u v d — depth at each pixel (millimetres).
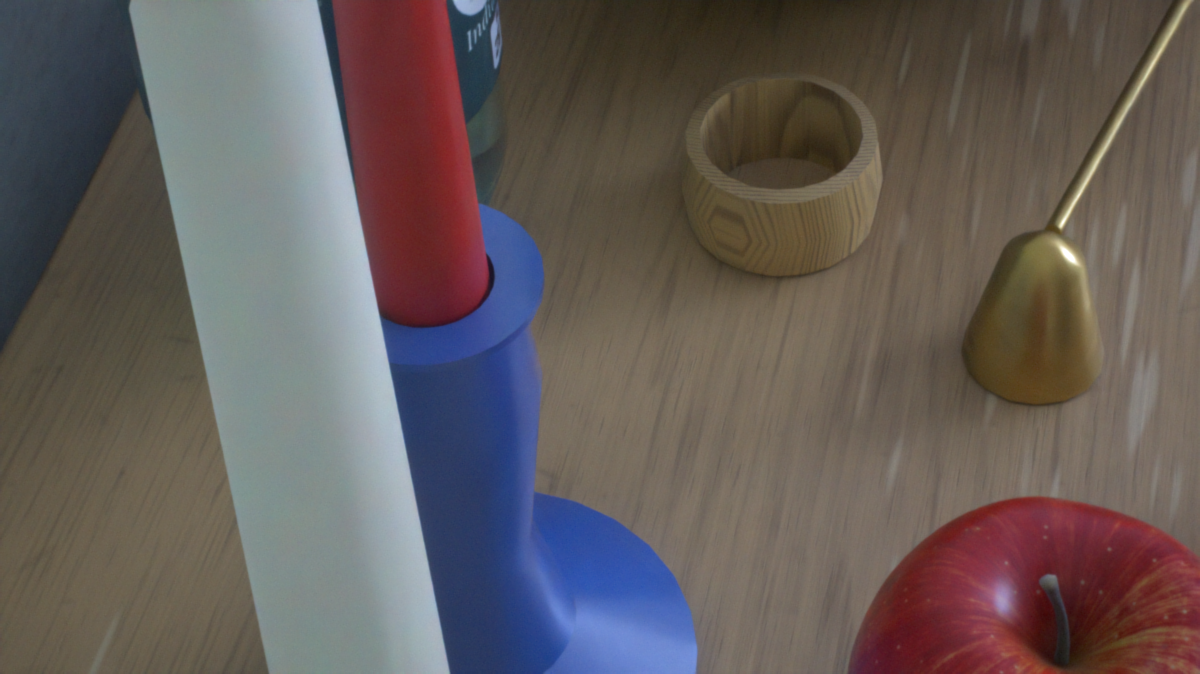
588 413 584
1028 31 664
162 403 593
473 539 479
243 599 554
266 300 228
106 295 617
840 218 599
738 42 667
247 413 240
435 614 277
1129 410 578
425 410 449
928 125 643
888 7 673
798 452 574
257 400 238
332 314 233
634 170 637
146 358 602
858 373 589
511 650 503
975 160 634
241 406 240
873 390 585
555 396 588
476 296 443
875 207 614
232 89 211
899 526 559
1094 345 578
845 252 610
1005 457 570
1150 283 603
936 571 466
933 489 565
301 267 227
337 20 401
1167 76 651
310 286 228
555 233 624
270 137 215
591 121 650
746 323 601
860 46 664
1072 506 478
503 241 454
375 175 419
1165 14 640
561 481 571
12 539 568
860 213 603
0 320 652
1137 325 595
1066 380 576
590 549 538
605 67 663
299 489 247
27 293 667
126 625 551
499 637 500
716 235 606
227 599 554
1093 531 473
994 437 574
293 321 231
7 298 655
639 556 543
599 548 540
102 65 695
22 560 564
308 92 215
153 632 549
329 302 231
